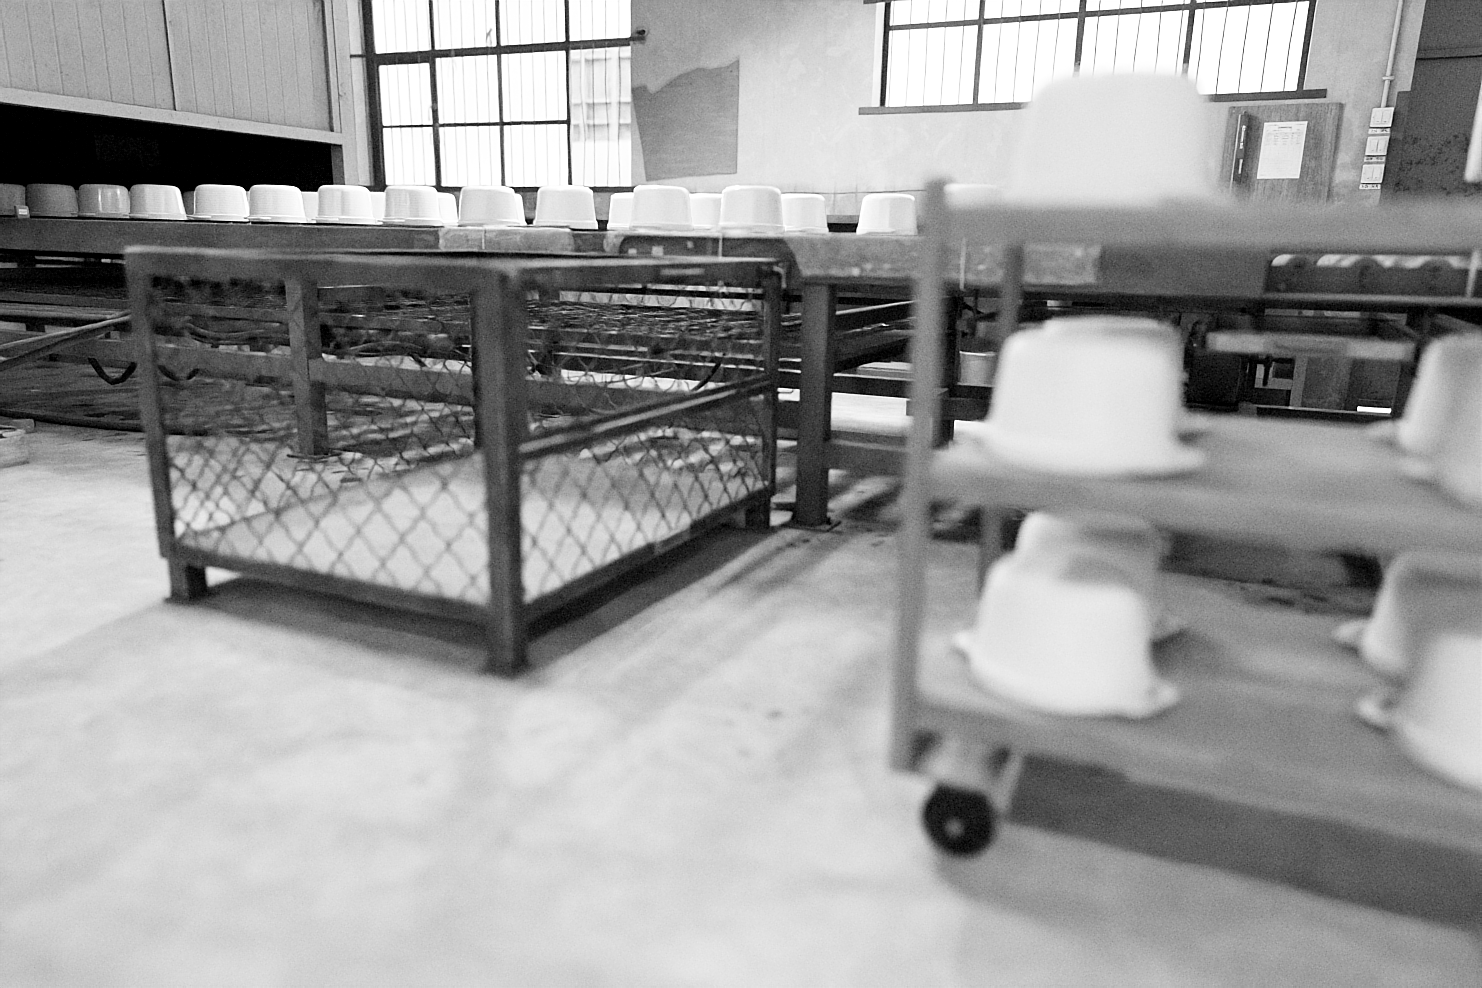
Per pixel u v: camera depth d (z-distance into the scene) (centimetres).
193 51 502.7
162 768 171.5
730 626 238.9
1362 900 143.7
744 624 240.3
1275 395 563.4
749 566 283.1
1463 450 121.8
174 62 493.3
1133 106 122.0
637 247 325.1
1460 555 113.4
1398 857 154.1
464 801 163.0
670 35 667.6
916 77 625.8
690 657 220.7
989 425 152.6
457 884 142.3
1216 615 175.9
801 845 153.0
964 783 142.2
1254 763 126.1
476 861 147.6
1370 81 518.6
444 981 124.0
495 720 190.3
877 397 598.9
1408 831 161.1
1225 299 400.0
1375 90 518.4
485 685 204.9
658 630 235.5
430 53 746.3
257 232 391.3
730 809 162.2
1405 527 114.7
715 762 176.6
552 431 210.5
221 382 638.5
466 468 328.5
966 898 141.6
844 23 619.9
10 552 282.2
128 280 231.3
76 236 434.0
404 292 440.5
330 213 444.6
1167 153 123.1
